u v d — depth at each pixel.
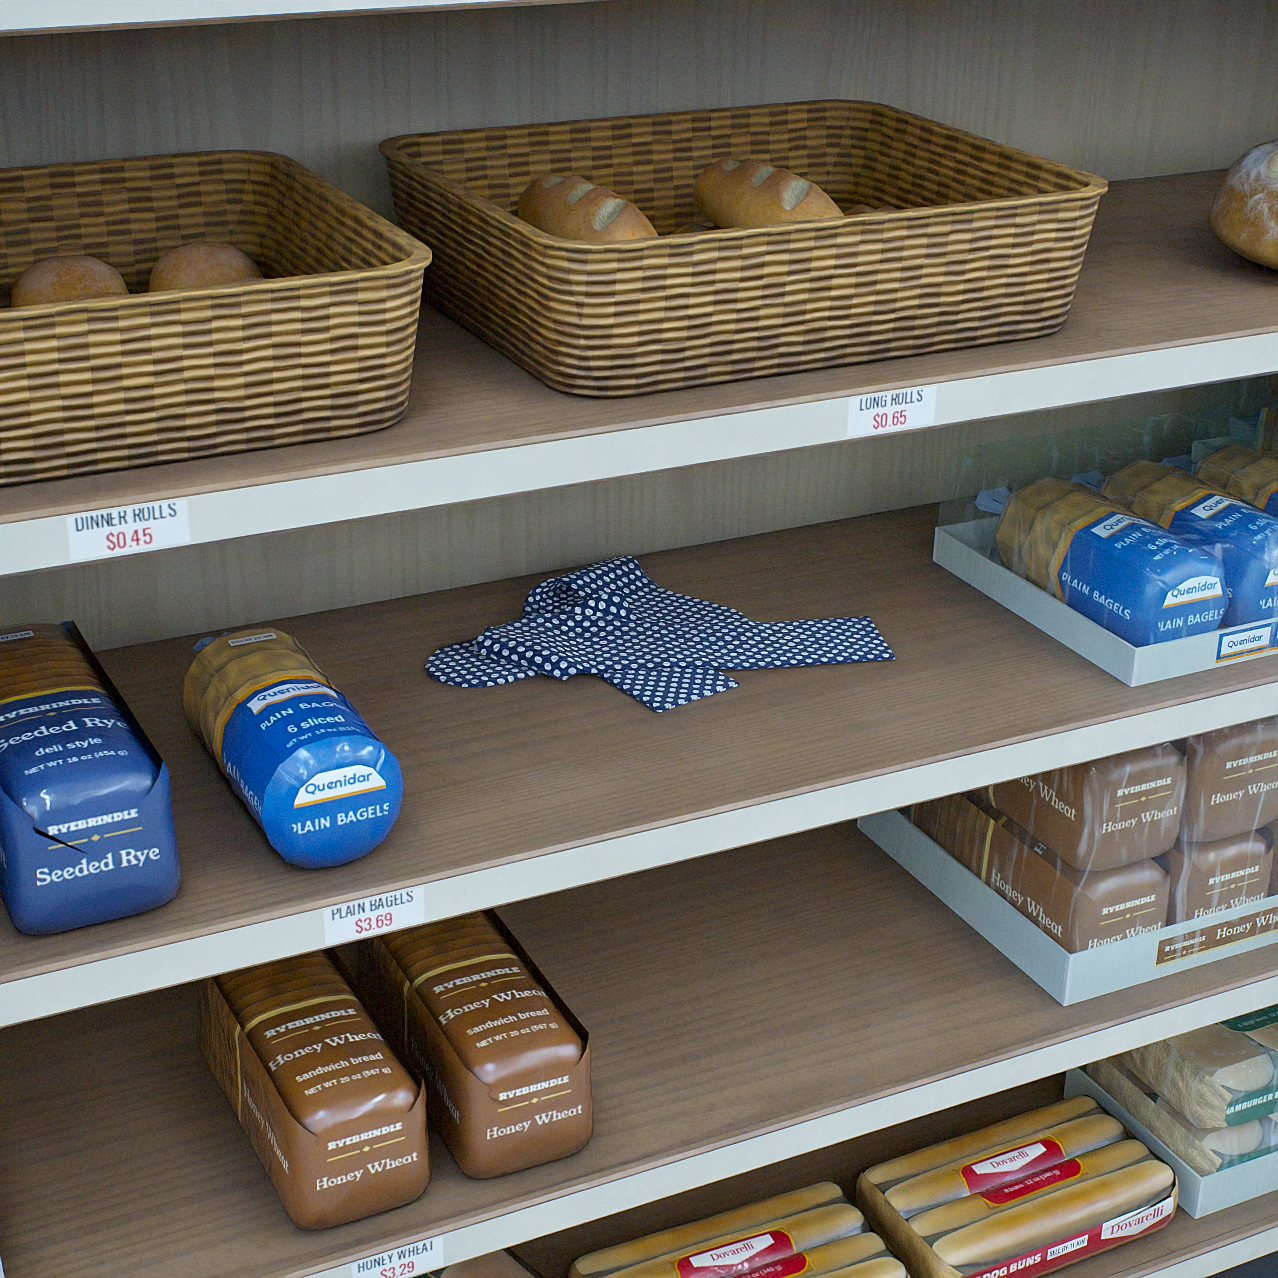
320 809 1.404
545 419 1.375
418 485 1.306
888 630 1.805
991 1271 1.903
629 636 1.765
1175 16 1.984
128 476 1.270
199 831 1.483
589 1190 1.602
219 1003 1.641
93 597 1.728
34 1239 1.542
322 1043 1.579
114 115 1.587
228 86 1.616
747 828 1.532
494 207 1.433
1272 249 1.681
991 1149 2.017
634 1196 1.625
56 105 1.566
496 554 1.882
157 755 1.380
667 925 1.934
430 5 1.193
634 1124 1.672
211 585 1.771
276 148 1.652
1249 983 1.860
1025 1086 2.215
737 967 1.874
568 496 1.892
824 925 1.937
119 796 1.334
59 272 1.467
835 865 2.033
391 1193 1.559
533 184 1.570
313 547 1.799
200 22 1.142
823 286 1.439
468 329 1.547
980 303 1.507
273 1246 1.539
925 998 1.834
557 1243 1.987
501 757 1.589
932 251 1.465
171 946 1.355
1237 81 2.046
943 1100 1.740
